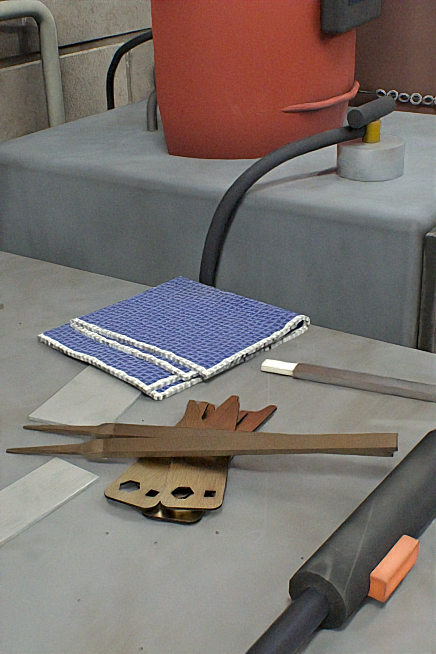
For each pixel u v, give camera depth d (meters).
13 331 0.806
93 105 1.293
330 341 0.768
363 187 0.851
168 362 0.718
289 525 0.547
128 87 1.352
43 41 1.159
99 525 0.553
